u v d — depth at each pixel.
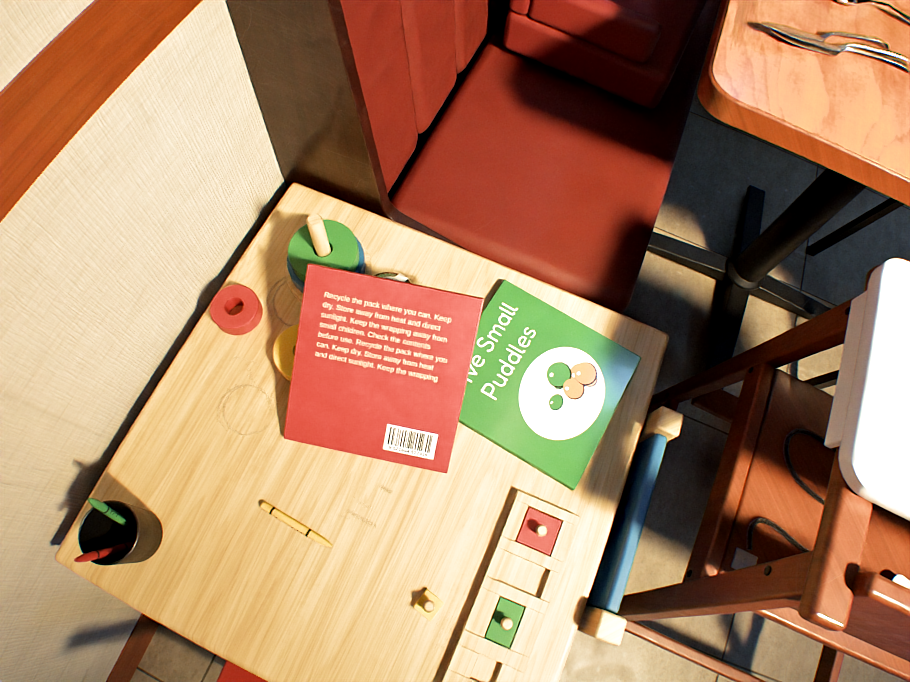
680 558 1.067
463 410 0.628
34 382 0.480
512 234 0.789
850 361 0.452
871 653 0.550
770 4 0.583
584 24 0.797
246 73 0.598
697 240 1.356
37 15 0.341
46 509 0.558
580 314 0.695
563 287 0.778
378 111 0.673
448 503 0.599
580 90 0.907
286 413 0.625
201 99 0.547
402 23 0.649
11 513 0.506
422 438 0.595
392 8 0.608
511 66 0.918
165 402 0.620
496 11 0.947
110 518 0.546
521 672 0.530
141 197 0.524
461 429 0.631
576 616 0.563
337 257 0.638
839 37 0.573
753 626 1.023
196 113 0.549
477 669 0.534
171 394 0.624
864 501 0.402
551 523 0.587
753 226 1.328
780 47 0.554
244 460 0.602
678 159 1.452
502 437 0.619
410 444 0.597
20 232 0.405
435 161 0.830
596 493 0.613
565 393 0.643
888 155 0.507
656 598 0.643
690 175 1.434
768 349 0.668
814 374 1.238
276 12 0.500
